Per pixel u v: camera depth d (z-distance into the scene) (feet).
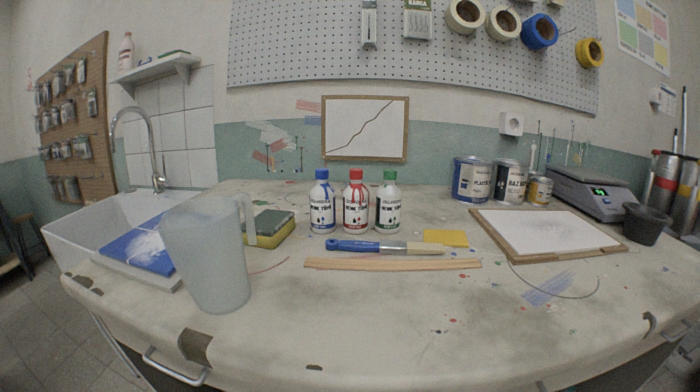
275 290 0.919
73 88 2.256
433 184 2.528
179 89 2.337
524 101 2.170
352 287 0.970
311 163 2.543
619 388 1.127
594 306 0.676
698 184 1.051
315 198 1.358
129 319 0.600
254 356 0.596
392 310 0.838
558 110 2.146
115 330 0.833
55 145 2.412
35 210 3.530
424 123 2.346
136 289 0.750
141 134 2.538
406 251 1.206
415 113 2.323
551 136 2.249
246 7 1.985
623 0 1.465
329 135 2.389
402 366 0.596
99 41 2.015
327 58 2.154
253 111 2.405
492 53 2.005
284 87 2.315
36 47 1.978
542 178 1.972
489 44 1.978
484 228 1.474
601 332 0.542
